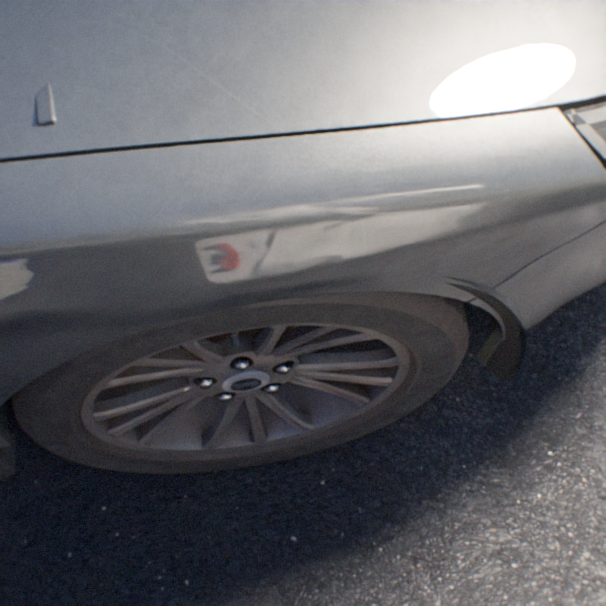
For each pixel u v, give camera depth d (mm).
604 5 1407
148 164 1250
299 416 1824
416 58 1335
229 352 1606
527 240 1442
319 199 1278
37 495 1954
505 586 1792
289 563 1847
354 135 1295
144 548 1887
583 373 1958
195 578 1852
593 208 1405
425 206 1310
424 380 1707
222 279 1310
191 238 1263
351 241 1315
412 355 1633
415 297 1490
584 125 1364
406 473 1902
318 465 1926
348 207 1286
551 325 2010
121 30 1291
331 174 1281
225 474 1936
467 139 1319
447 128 1318
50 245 1235
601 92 1371
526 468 1884
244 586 1837
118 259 1263
